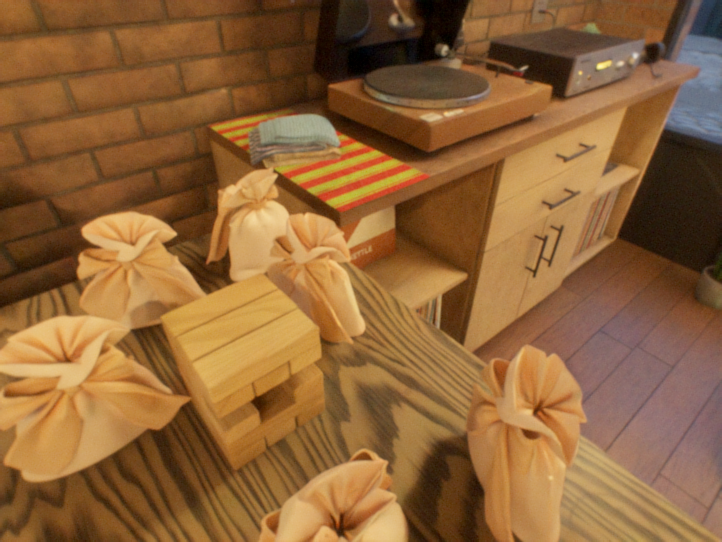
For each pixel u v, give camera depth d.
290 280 0.375
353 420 0.329
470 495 0.286
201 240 0.513
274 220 0.452
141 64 0.942
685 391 1.578
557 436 0.236
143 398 0.292
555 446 0.222
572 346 1.741
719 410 1.518
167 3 0.915
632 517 0.277
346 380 0.358
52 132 0.893
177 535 0.265
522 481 0.247
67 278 1.050
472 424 0.297
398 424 0.327
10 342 0.253
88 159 0.959
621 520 0.276
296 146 0.910
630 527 0.273
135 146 1.008
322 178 0.865
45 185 0.930
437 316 1.398
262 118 1.130
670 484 1.311
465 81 1.055
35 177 0.911
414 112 0.939
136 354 0.376
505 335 1.782
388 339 0.394
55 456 0.276
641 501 0.285
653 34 1.885
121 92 0.938
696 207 2.029
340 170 0.895
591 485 0.293
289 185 0.875
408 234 1.472
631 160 1.943
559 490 0.246
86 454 0.289
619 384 1.598
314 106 1.215
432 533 0.268
